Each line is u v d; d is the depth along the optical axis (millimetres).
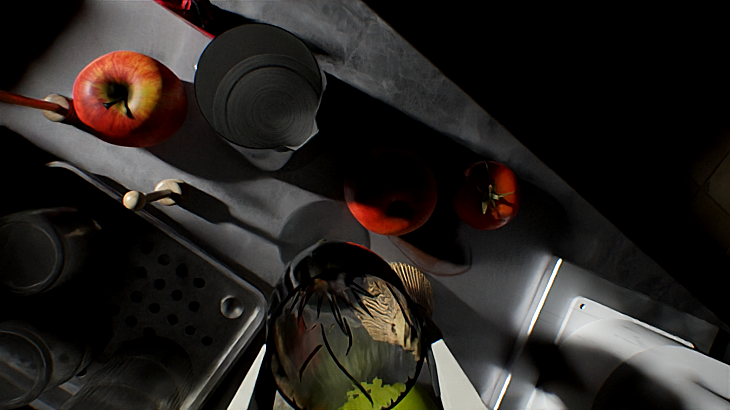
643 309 459
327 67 419
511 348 459
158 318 404
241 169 414
